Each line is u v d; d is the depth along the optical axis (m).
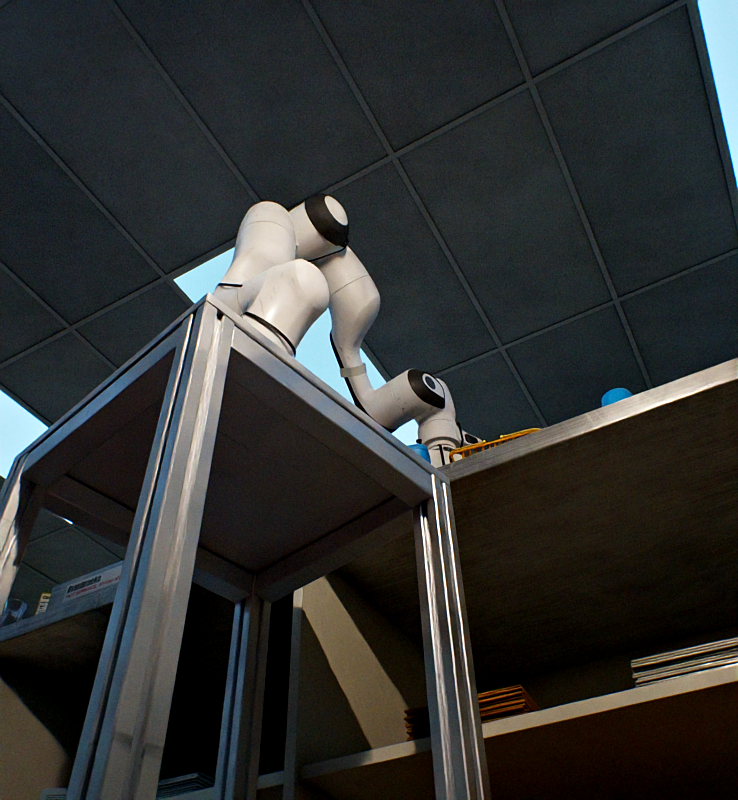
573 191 3.212
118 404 0.819
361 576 1.332
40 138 2.992
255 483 0.981
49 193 3.173
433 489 0.957
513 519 1.219
